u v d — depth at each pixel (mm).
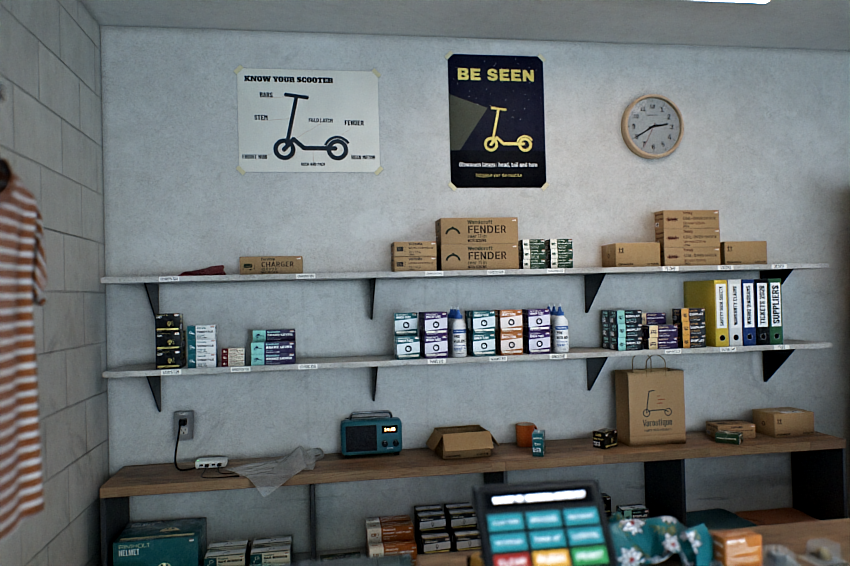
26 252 1429
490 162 3237
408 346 2900
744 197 3443
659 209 3370
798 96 3499
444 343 2923
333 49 3133
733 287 3128
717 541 1612
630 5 2910
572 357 2993
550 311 3113
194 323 3019
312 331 3098
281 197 3086
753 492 3425
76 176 2630
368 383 3134
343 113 3133
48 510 2279
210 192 3039
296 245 3093
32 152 2218
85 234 2719
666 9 2962
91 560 2697
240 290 3052
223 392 3034
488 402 3220
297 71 3103
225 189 3049
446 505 3076
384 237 3156
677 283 3379
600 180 3325
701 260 3115
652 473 3252
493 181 3238
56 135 2432
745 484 3419
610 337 3122
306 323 3095
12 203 1351
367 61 3157
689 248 3107
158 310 2981
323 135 3117
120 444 2963
